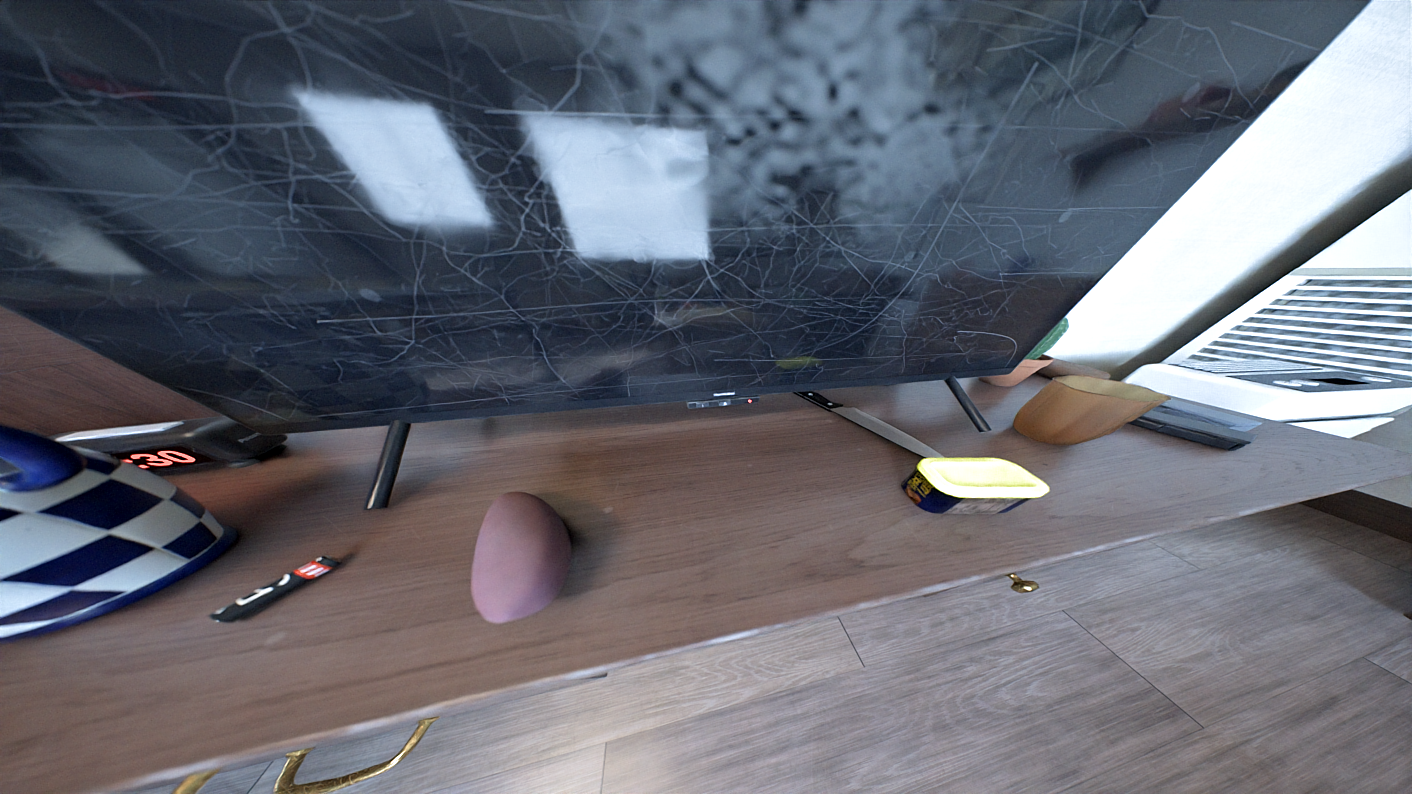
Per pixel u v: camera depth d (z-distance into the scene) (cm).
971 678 45.2
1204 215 50.3
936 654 48.1
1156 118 20.8
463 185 16.5
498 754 38.0
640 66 14.5
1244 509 25.2
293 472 29.6
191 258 16.6
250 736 12.8
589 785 35.7
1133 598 56.4
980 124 19.0
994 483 22.4
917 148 19.3
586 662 15.2
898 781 36.1
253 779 36.1
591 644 16.0
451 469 30.1
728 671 46.0
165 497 18.5
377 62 13.0
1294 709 42.1
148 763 12.1
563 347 25.1
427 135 14.9
